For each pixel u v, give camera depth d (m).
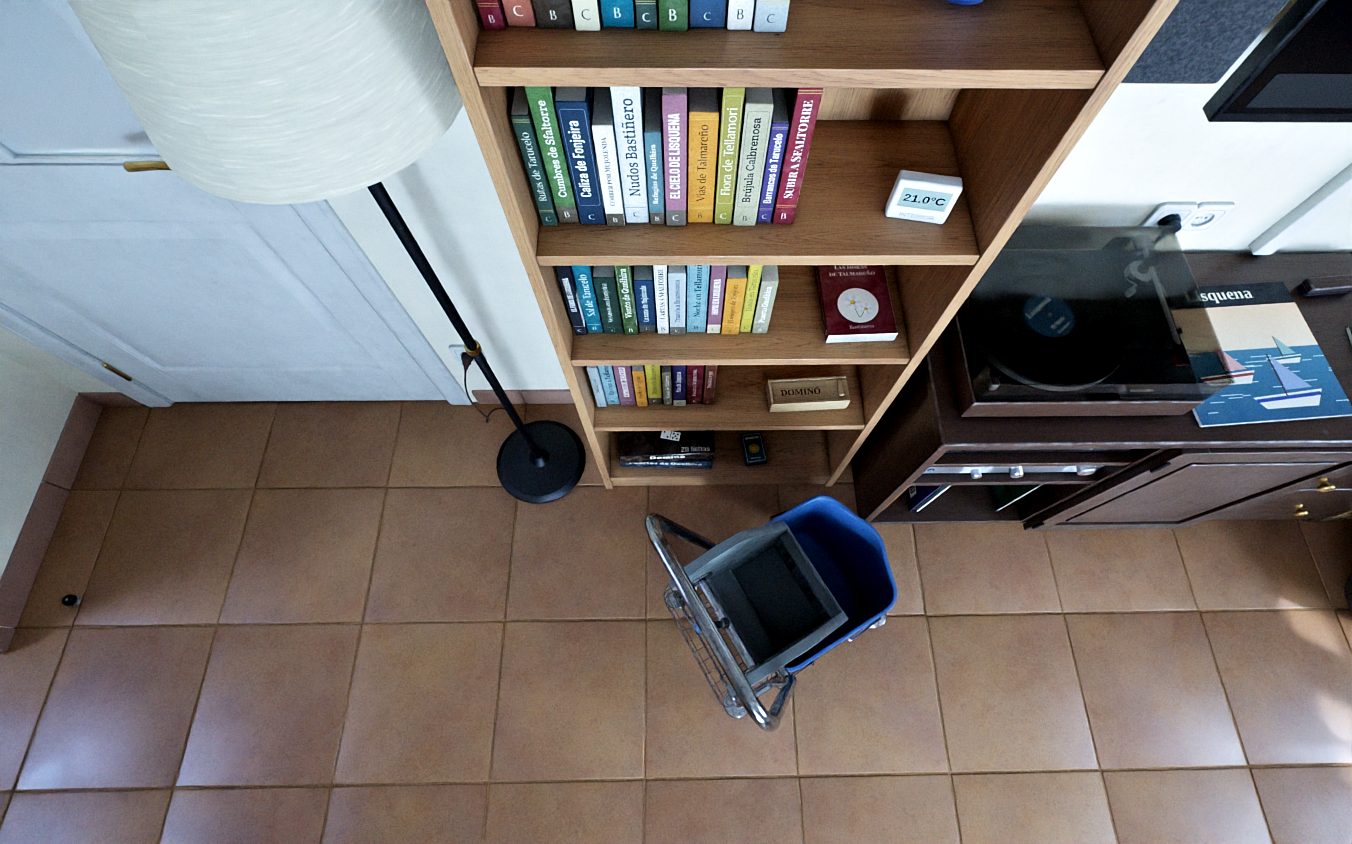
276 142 0.626
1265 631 1.799
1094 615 1.808
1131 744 1.677
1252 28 0.690
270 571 1.817
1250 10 0.671
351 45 0.605
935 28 0.675
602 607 1.794
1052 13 0.689
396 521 1.881
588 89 0.765
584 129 0.782
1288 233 1.302
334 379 1.891
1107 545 1.891
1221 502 1.563
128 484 1.912
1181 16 0.676
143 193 1.190
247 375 1.859
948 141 1.020
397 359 1.785
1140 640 1.783
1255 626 1.804
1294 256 1.379
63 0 0.862
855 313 1.222
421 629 1.761
